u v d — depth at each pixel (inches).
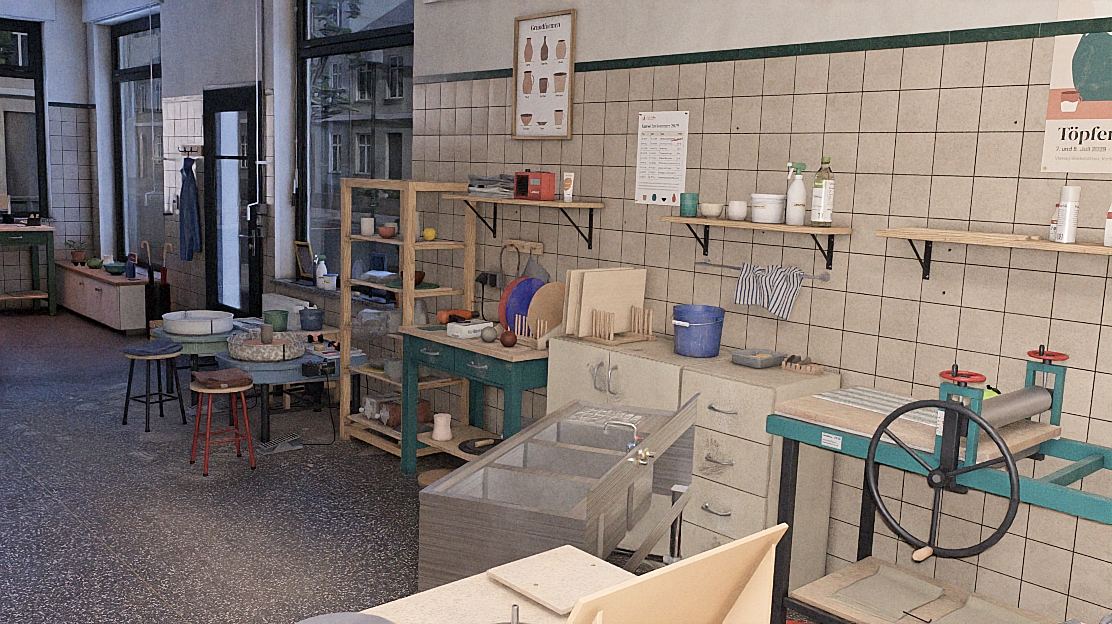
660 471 142.15
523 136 199.46
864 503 141.24
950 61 132.77
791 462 124.92
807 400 129.58
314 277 276.49
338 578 151.78
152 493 187.04
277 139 285.27
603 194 184.52
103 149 406.59
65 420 236.02
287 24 282.63
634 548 159.83
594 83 184.25
